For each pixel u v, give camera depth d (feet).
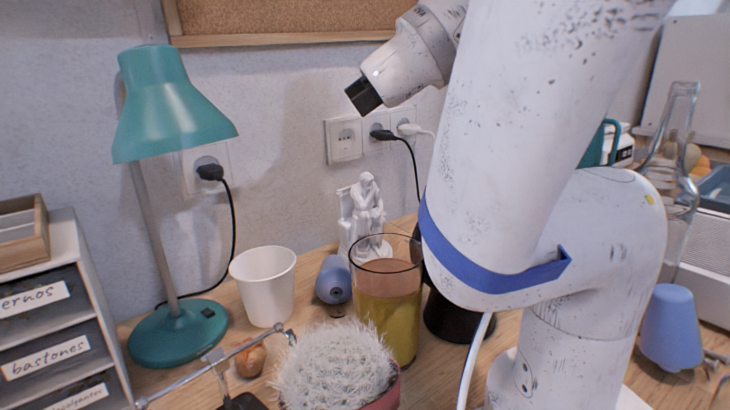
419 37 1.114
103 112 1.650
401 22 1.155
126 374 1.483
